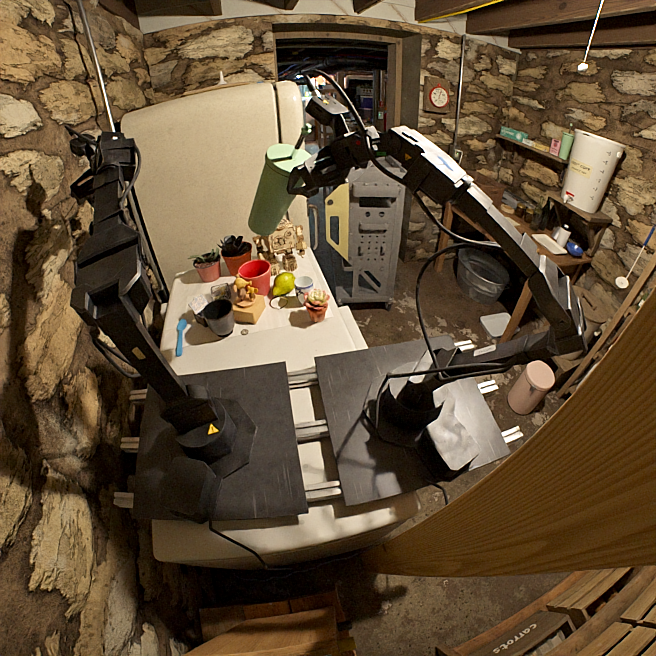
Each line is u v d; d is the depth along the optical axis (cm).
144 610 46.4
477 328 206.2
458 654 59.6
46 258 47.5
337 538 48.9
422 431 59.8
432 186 30.6
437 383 50.5
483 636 65.8
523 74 142.0
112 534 47.9
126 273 27.4
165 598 57.0
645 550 6.0
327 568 104.1
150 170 90.8
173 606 57.7
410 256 261.6
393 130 30.6
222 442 54.2
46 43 37.3
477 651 61.2
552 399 156.8
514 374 174.5
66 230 55.6
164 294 124.5
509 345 41.4
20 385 37.2
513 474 15.2
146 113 77.6
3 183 34.2
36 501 32.5
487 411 62.5
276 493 52.3
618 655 30.7
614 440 8.0
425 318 215.3
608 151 93.9
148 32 94.0
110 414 69.8
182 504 44.8
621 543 7.0
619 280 102.2
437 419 56.8
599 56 88.8
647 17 57.0
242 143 95.2
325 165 38.4
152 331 118.3
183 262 122.5
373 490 52.2
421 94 159.8
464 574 21.1
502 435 57.6
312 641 31.3
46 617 24.2
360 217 169.9
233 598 91.8
